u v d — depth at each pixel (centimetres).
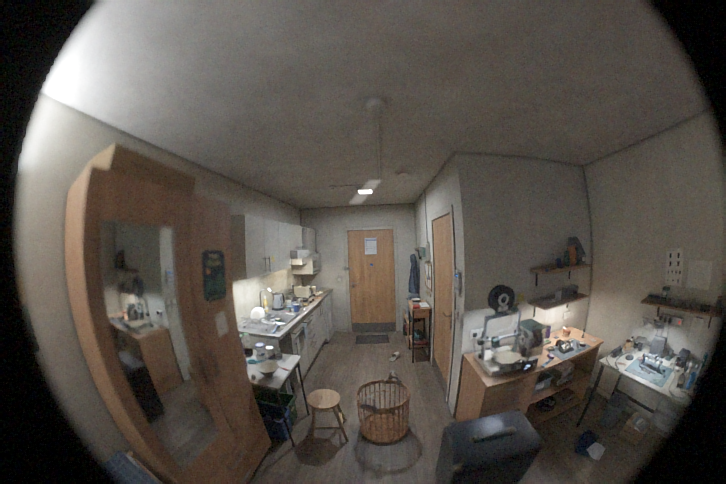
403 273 417.7
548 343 140.1
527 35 46.9
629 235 109.2
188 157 134.8
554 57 52.4
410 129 137.2
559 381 117.2
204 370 81.6
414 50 67.5
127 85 39.9
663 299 55.6
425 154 181.4
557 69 58.7
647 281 82.2
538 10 33.0
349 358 307.2
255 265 205.9
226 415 84.0
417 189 311.2
